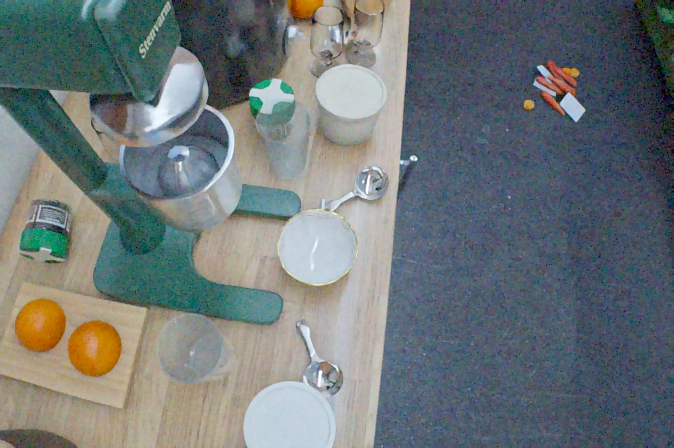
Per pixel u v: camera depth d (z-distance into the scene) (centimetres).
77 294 50.1
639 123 191.5
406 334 141.7
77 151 34.0
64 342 47.4
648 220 168.0
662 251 162.2
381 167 62.7
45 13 17.1
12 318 47.8
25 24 17.5
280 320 52.5
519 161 174.7
